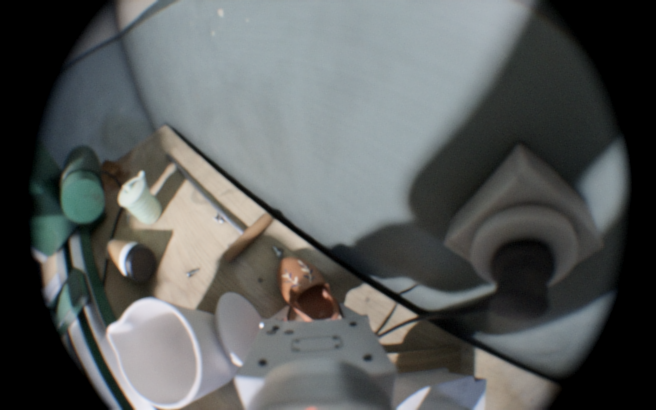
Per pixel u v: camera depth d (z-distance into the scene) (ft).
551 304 0.369
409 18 0.246
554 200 0.197
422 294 0.843
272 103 0.611
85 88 1.233
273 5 0.346
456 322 0.829
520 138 0.259
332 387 0.198
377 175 0.559
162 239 0.939
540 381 0.507
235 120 0.823
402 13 0.245
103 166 0.972
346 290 0.930
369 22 0.289
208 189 1.192
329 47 0.374
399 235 0.671
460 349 0.713
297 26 0.369
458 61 0.253
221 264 0.925
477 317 0.688
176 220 1.027
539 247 0.214
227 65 0.598
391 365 0.305
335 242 1.012
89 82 1.248
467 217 0.369
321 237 1.075
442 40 0.243
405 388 0.506
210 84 0.748
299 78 0.482
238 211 1.125
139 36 0.891
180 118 1.349
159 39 0.742
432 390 0.440
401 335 0.807
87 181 0.562
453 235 0.397
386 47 0.311
